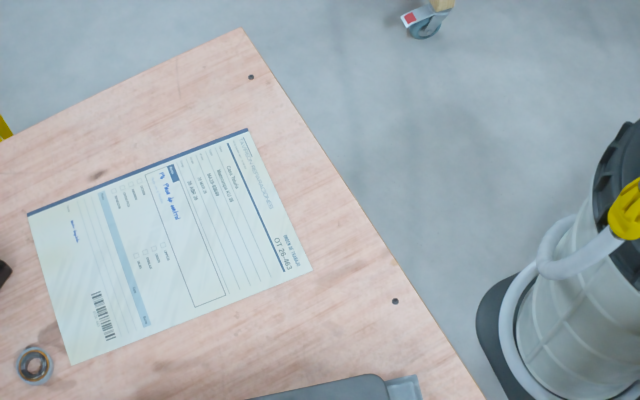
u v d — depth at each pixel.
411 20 1.658
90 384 0.604
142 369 0.609
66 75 1.717
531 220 1.537
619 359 1.091
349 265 0.646
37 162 0.695
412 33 1.701
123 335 0.621
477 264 1.498
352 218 0.664
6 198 0.679
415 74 1.696
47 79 1.714
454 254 1.508
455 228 1.533
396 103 1.663
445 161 1.599
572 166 1.589
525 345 1.335
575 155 1.600
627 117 1.641
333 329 0.622
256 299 0.634
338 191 0.676
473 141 1.619
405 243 1.521
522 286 1.378
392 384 0.587
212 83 0.728
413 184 1.577
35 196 0.680
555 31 1.746
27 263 0.651
